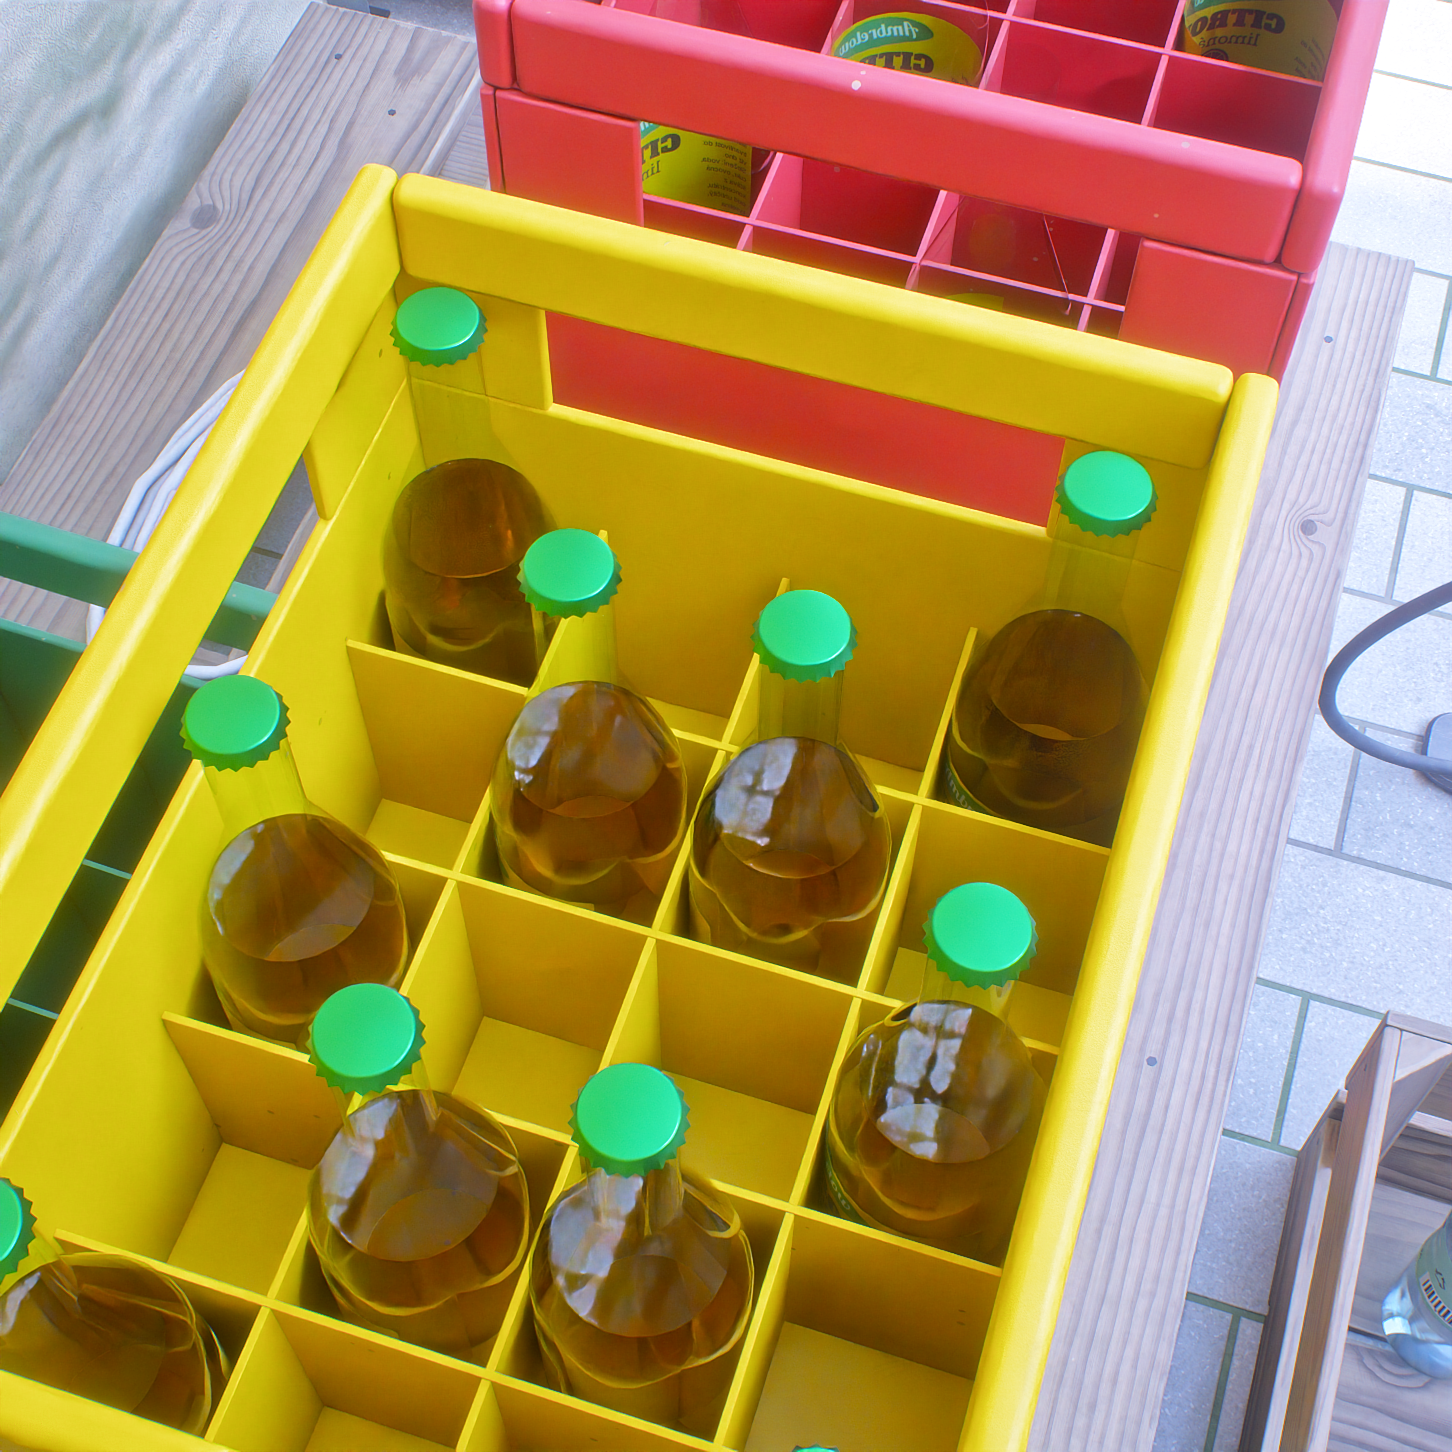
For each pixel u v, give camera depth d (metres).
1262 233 0.724
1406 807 1.403
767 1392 0.769
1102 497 0.655
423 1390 0.698
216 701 0.616
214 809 0.719
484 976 0.811
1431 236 1.668
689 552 0.824
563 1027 0.828
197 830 0.709
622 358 0.879
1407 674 1.457
